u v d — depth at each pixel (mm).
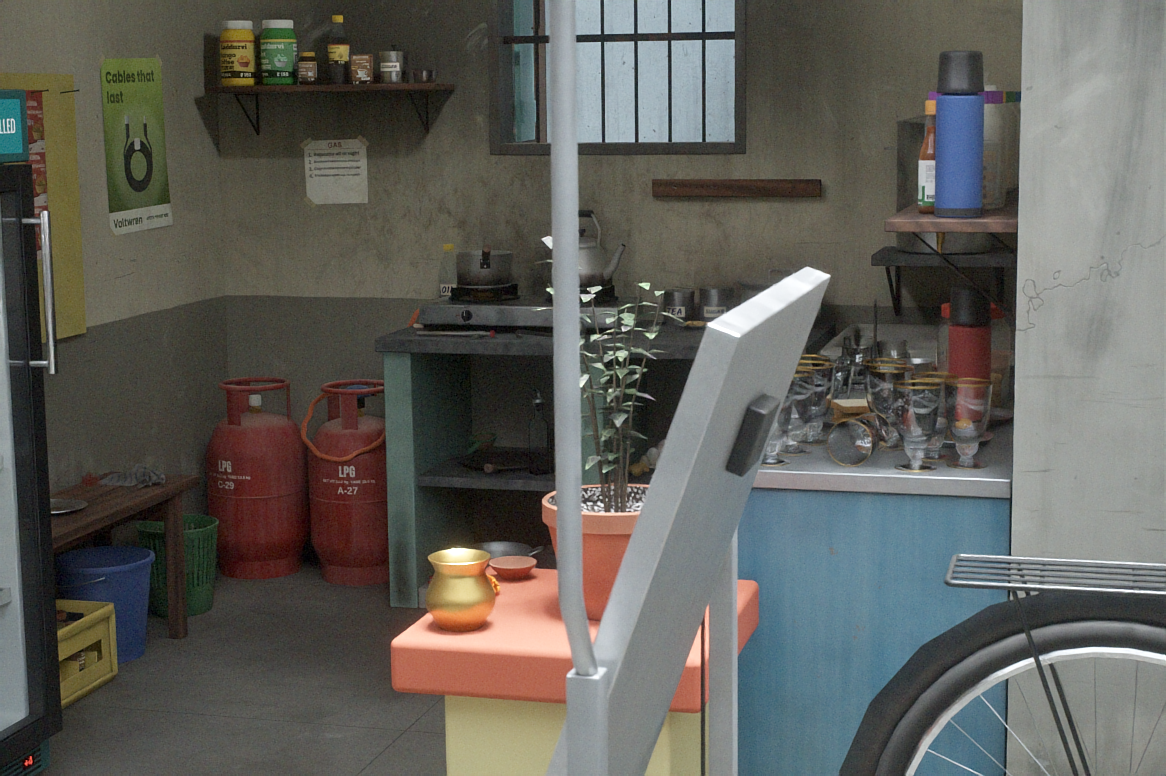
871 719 2775
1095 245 2903
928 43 5456
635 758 2112
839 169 5574
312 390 6117
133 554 5185
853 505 3091
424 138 5895
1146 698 2982
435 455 5661
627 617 1671
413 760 4265
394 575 5544
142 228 5600
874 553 3093
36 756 4113
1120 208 2886
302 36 5951
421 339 5375
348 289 6034
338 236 6017
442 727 4488
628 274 5787
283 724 4523
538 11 6206
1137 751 2998
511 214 5857
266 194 6060
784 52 5567
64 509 4848
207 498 6064
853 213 5582
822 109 5562
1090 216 2899
